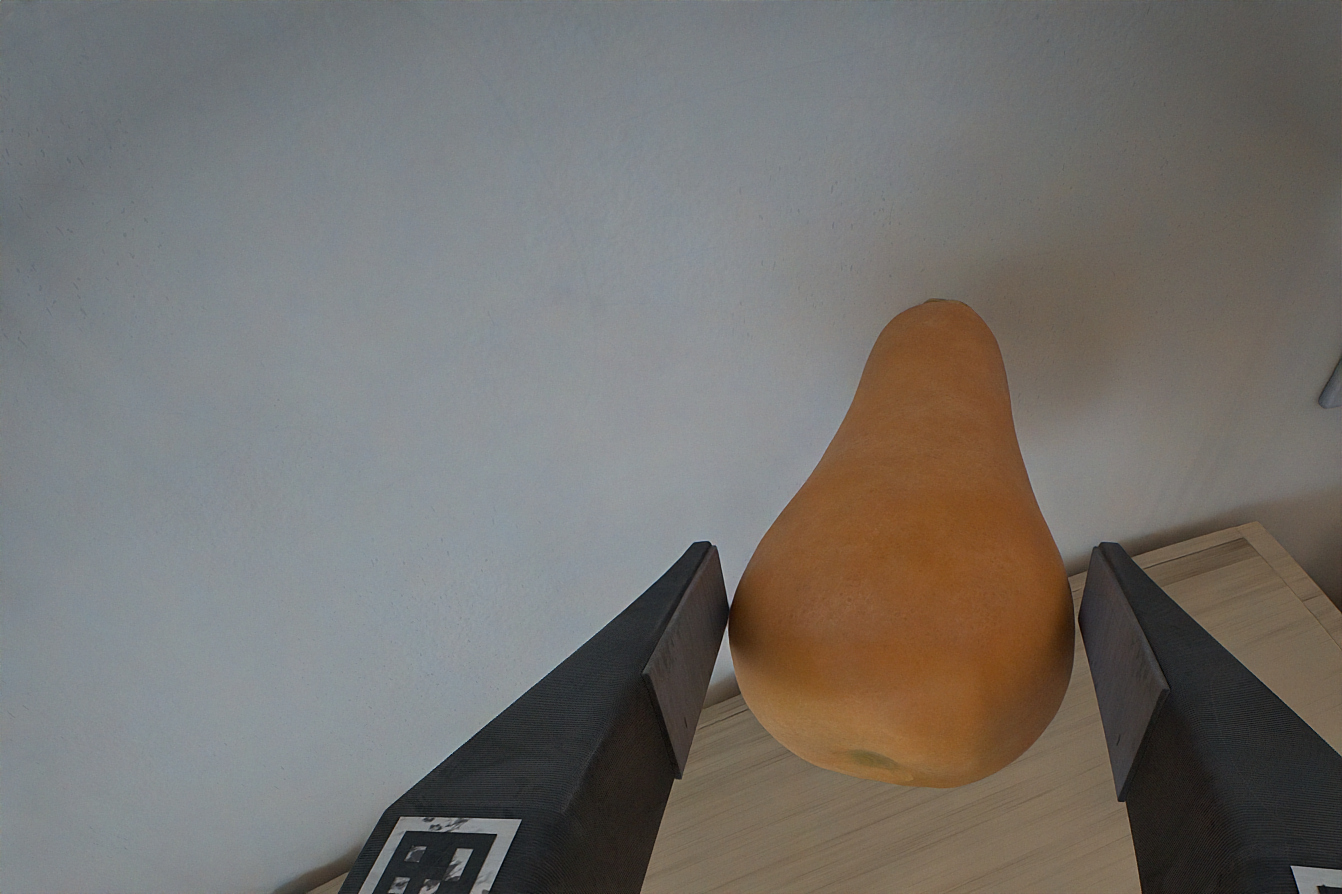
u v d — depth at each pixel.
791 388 0.158
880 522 0.093
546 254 0.108
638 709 0.090
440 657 0.206
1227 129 0.100
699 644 0.110
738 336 0.140
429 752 0.246
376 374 0.119
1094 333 0.159
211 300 0.089
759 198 0.108
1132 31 0.080
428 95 0.074
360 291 0.101
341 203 0.085
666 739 0.100
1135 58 0.085
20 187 0.058
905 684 0.101
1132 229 0.127
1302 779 0.058
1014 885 0.223
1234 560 0.248
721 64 0.081
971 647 0.095
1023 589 0.093
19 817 0.176
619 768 0.085
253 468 0.125
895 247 0.125
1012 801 0.232
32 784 0.168
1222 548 0.251
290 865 0.272
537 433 0.148
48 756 0.163
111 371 0.091
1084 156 0.107
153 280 0.081
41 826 0.184
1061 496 0.226
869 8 0.075
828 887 0.234
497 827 0.072
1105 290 0.145
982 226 0.123
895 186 0.111
